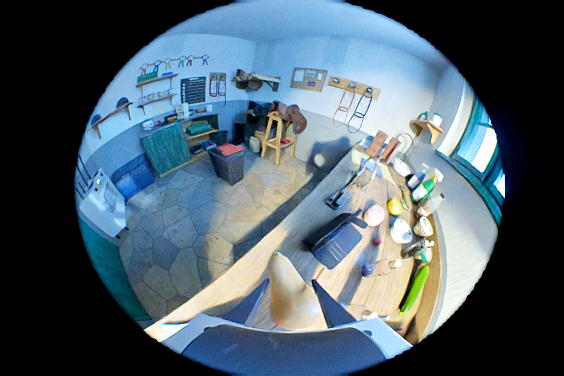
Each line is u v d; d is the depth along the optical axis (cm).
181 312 7.3
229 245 92.0
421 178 49.5
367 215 31.9
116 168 59.5
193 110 124.2
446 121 30.6
